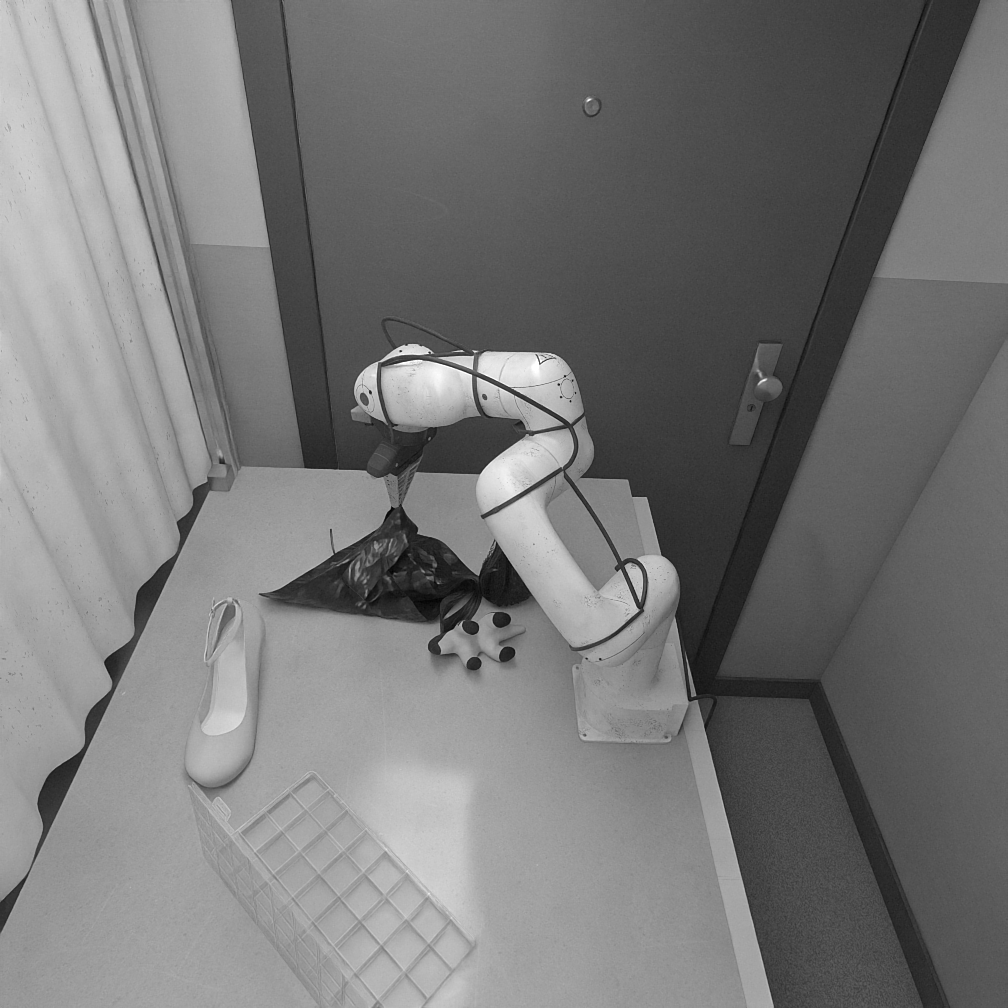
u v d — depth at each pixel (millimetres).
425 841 896
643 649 921
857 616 1884
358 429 1520
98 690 1018
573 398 835
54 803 1047
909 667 1650
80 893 833
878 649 1779
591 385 1449
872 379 1445
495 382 784
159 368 1217
